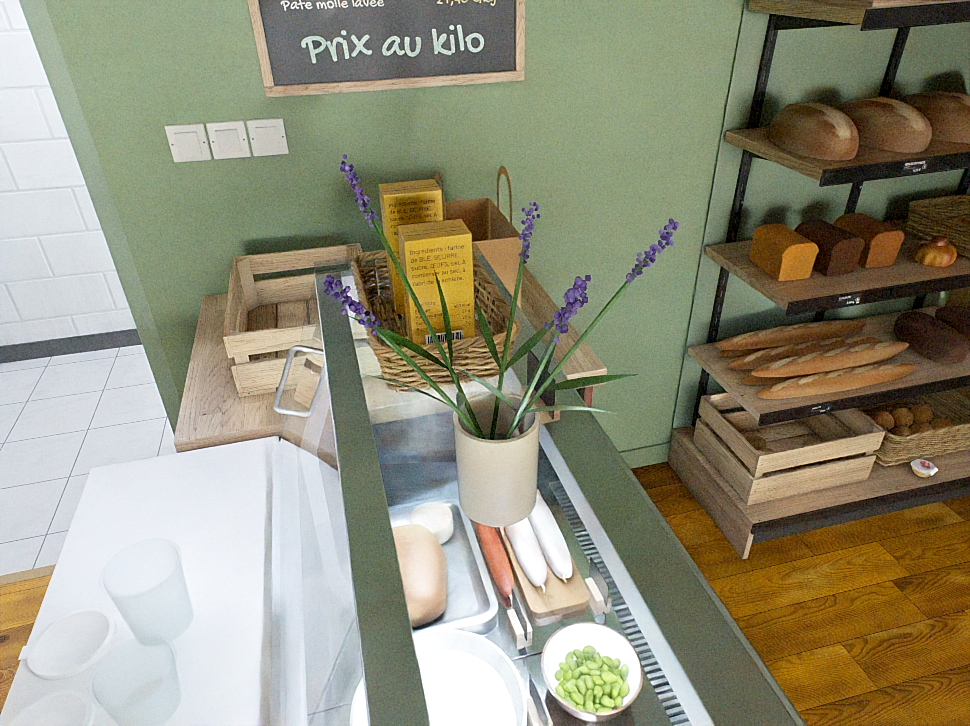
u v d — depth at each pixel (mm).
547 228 1912
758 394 1974
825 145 1592
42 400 2974
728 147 1919
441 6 1543
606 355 2209
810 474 2116
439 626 1115
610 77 1737
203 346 1518
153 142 1542
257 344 1294
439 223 752
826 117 1608
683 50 1752
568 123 1770
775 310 2285
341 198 1716
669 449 2502
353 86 1569
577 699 986
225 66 1501
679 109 1832
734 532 2155
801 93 1892
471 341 745
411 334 778
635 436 2439
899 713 1718
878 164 1571
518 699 940
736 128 1895
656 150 1876
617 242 1997
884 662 1835
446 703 955
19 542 2269
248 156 1598
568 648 1066
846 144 1576
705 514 2303
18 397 2998
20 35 2634
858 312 2391
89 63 1437
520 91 1695
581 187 1874
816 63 1858
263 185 1651
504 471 559
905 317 2223
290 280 1653
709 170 1953
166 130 1526
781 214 2087
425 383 773
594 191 1891
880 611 1969
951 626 1927
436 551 1171
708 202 2008
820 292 1770
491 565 1214
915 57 1929
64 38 1405
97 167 1540
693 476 2357
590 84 1733
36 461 2623
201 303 1763
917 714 1716
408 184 876
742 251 2011
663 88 1790
